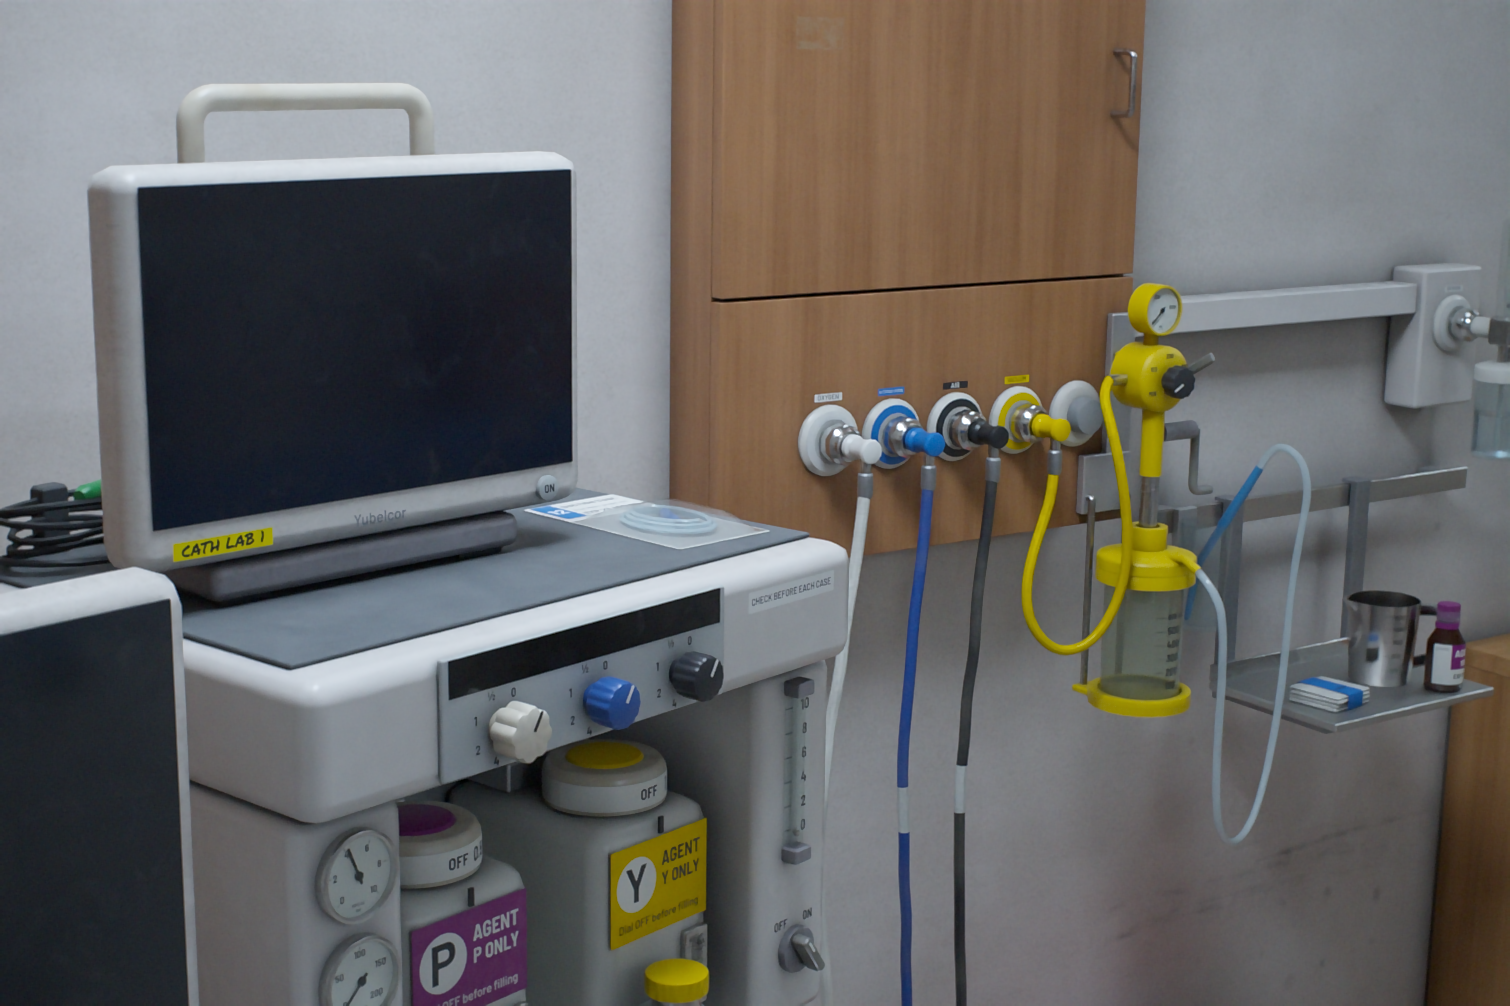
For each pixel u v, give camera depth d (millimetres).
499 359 1562
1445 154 2982
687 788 1710
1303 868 3087
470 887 1479
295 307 1431
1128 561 2468
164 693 1244
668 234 2316
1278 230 2827
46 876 1201
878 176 2331
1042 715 2748
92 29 1944
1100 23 2465
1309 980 3140
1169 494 2803
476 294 1537
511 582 1519
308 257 1432
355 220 1454
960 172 2392
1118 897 2886
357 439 1483
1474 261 3056
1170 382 2452
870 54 2297
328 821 1339
